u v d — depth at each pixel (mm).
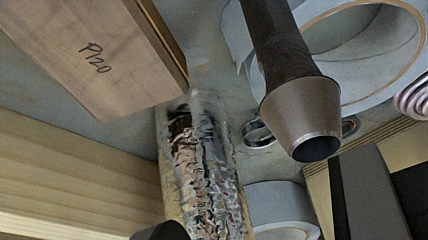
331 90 141
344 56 292
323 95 139
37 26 211
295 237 480
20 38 215
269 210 419
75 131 326
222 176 268
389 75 264
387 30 270
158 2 245
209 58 287
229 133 303
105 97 259
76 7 206
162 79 255
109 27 218
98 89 253
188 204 256
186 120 290
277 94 142
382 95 274
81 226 289
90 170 319
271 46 152
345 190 51
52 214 277
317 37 288
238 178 278
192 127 286
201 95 304
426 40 239
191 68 292
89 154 327
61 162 304
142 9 223
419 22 226
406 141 370
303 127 135
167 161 282
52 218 276
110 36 223
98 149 336
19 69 268
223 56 288
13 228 271
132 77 249
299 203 435
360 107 281
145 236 68
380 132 388
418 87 312
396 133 378
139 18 219
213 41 276
